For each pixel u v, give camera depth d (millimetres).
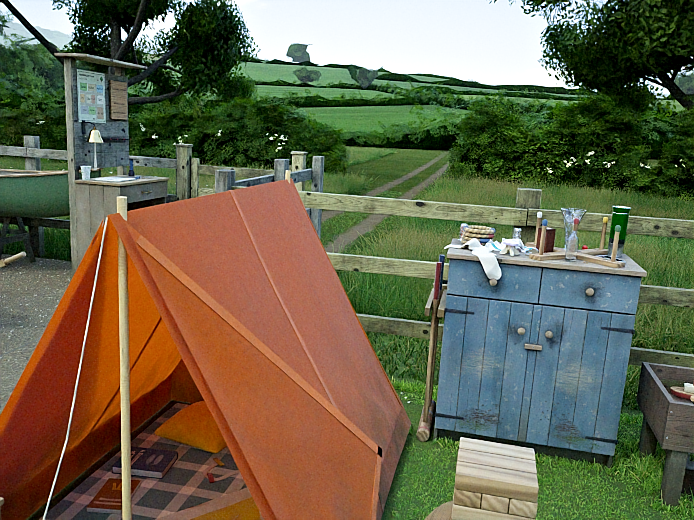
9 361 3648
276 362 1817
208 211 2007
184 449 2770
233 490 2481
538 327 2750
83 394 2128
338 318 2719
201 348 1605
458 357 2859
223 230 2054
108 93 5293
